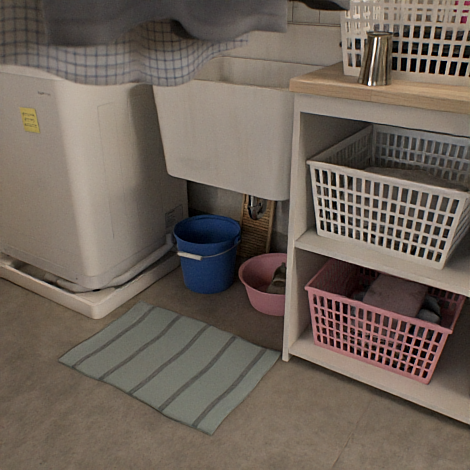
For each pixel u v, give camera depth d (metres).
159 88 1.602
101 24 0.338
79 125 1.574
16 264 2.080
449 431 1.374
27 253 1.952
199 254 1.853
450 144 1.541
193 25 0.439
